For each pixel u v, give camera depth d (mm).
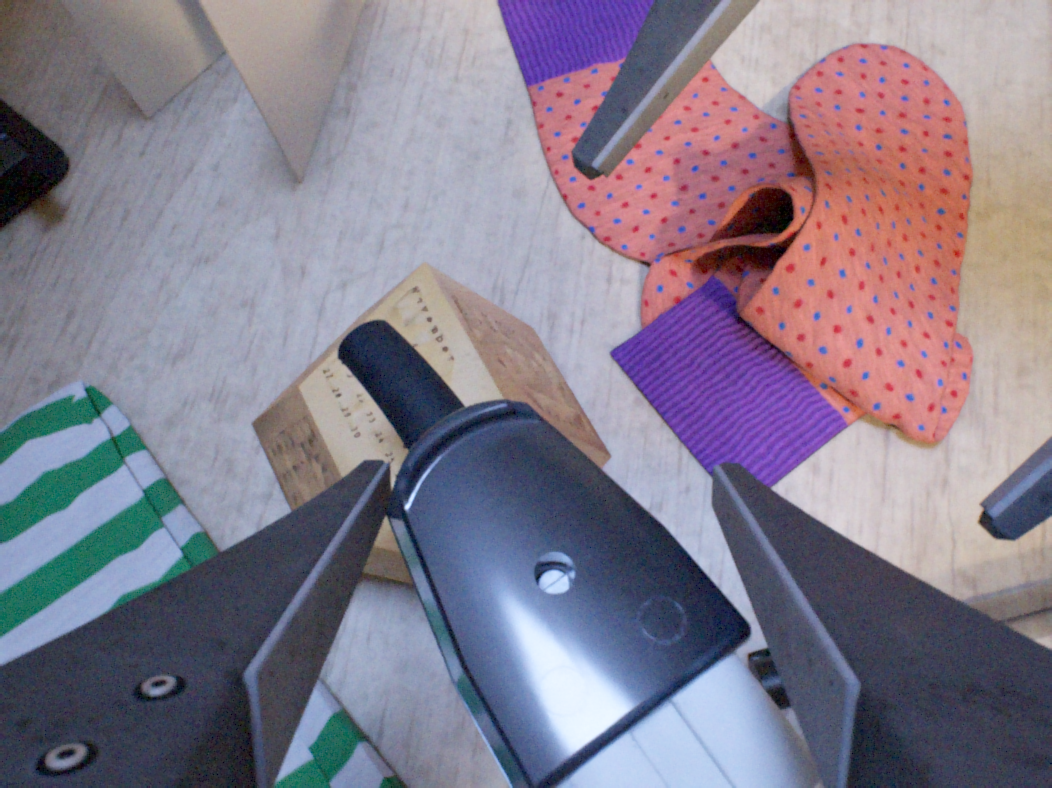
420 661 251
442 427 140
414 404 151
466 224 298
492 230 296
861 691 83
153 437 279
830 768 88
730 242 262
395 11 331
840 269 252
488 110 313
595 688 124
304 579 107
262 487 271
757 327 258
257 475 272
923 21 313
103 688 81
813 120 290
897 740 75
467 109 314
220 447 276
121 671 84
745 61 313
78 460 262
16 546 257
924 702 79
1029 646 89
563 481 139
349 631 255
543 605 130
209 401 282
